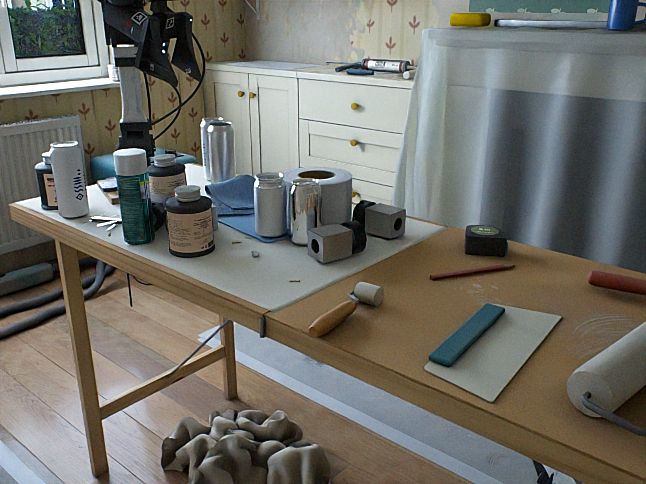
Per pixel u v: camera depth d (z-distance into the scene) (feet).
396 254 4.041
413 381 2.715
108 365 7.372
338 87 9.801
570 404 2.530
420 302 3.394
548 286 3.579
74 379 7.104
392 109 9.250
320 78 9.957
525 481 5.549
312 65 11.197
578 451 2.277
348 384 6.974
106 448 6.001
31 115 9.670
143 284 9.492
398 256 4.009
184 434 5.825
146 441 6.096
